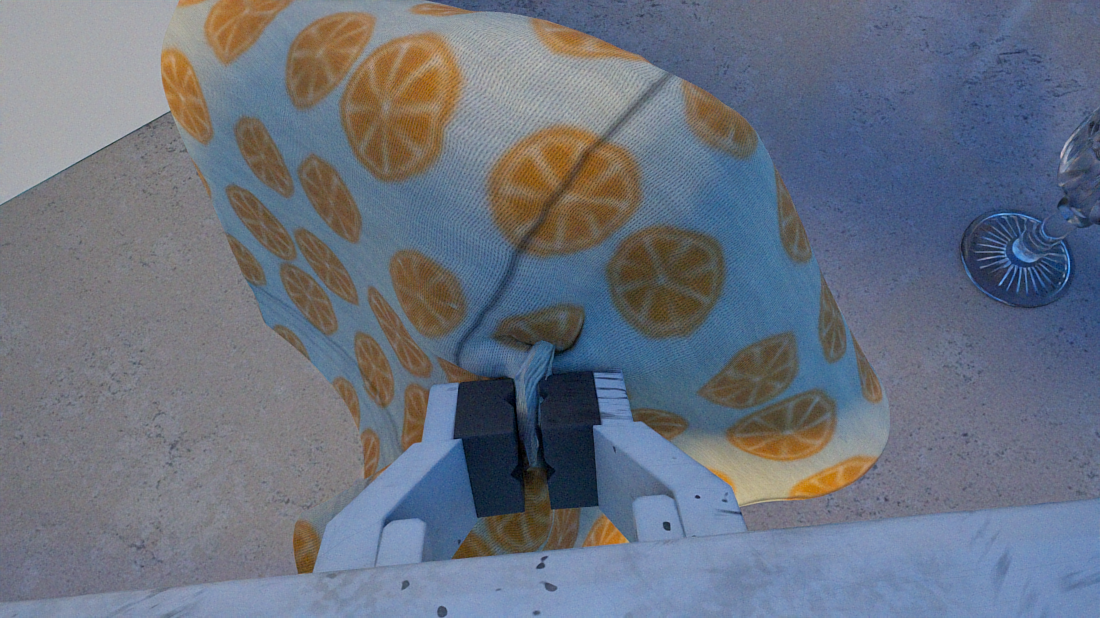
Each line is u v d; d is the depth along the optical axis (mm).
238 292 413
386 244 131
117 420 390
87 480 379
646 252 123
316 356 218
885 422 180
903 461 361
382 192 123
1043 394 369
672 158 113
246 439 382
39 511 375
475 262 117
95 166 448
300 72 132
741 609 72
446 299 124
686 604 73
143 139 454
